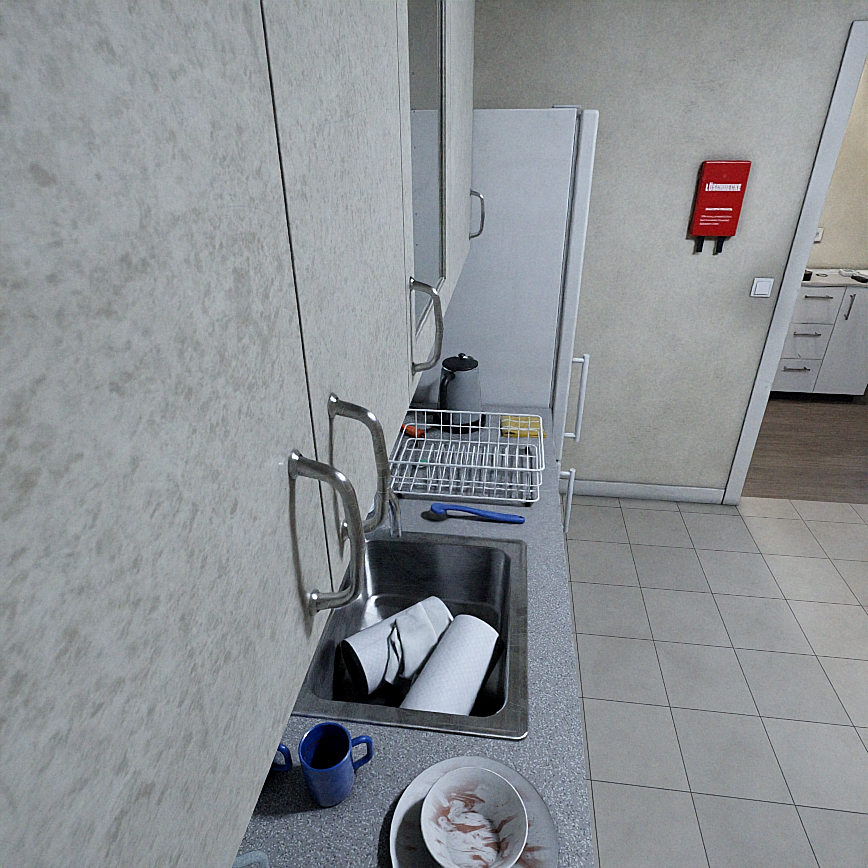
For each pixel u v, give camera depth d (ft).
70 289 0.633
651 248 8.515
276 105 1.136
